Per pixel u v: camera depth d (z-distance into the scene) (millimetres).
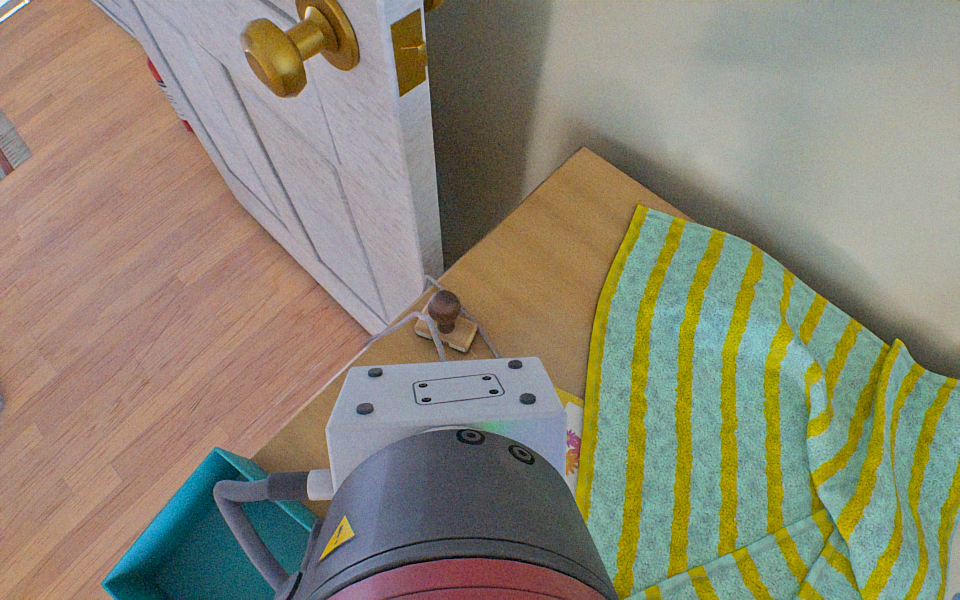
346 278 951
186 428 1117
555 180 492
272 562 180
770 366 407
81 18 1729
